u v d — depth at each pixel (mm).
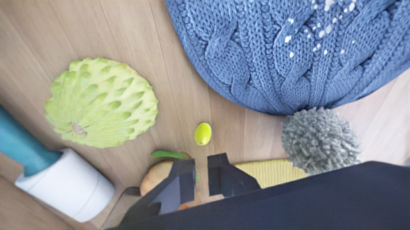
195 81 137
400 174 55
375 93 146
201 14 88
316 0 85
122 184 220
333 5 86
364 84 116
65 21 111
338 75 111
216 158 89
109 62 123
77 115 104
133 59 126
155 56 125
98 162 194
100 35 116
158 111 154
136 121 128
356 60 106
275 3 84
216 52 101
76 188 167
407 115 161
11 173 203
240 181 67
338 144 100
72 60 126
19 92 140
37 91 140
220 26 92
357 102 152
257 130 169
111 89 114
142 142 176
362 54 103
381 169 59
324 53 99
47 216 253
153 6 107
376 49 100
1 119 130
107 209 258
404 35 95
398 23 91
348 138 102
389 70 110
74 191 166
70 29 114
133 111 124
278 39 94
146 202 57
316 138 109
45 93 141
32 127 162
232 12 86
